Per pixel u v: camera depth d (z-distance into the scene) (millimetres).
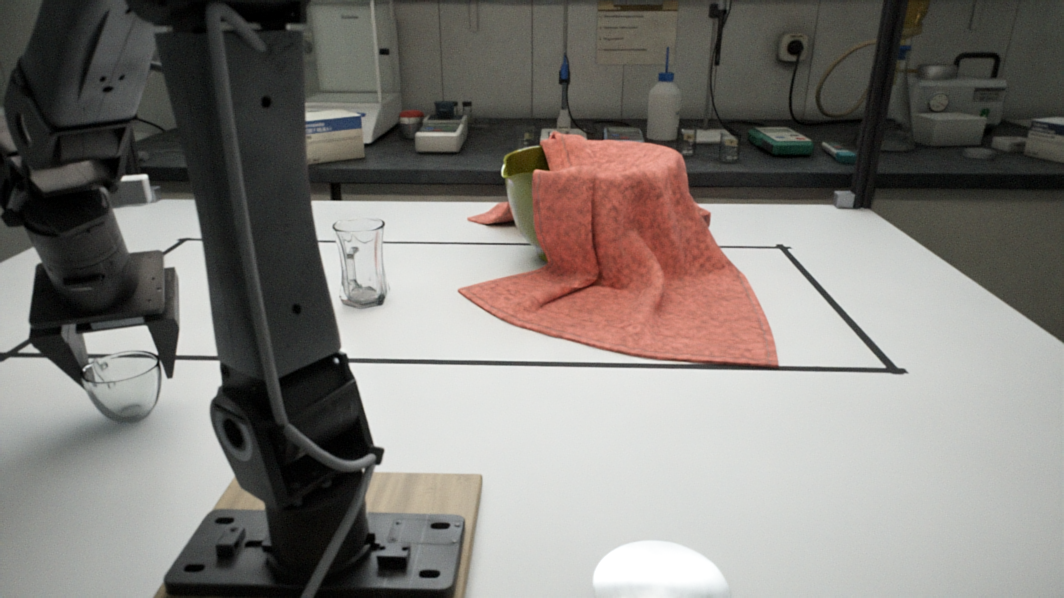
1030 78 1974
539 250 1089
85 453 650
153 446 659
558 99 2054
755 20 1952
